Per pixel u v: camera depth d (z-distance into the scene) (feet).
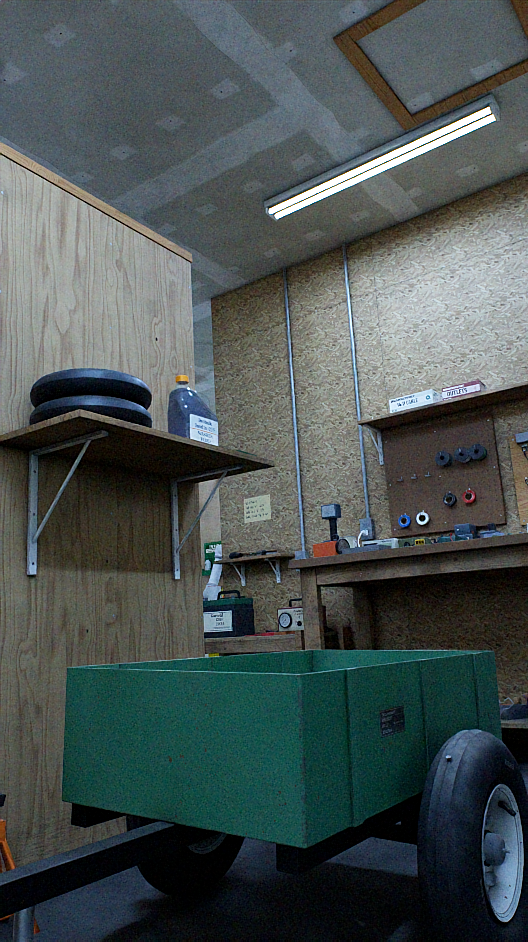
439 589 11.680
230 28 8.685
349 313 13.450
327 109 10.152
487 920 3.787
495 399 11.327
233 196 12.085
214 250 13.779
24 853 5.588
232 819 3.539
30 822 5.676
